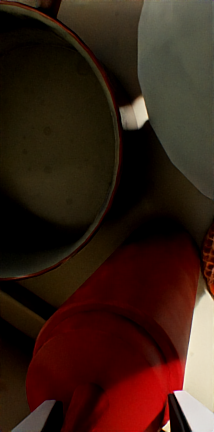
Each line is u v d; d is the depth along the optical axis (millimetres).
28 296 336
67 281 331
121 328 143
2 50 303
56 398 145
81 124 306
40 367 145
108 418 142
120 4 292
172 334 155
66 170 314
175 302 180
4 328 328
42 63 306
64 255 244
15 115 317
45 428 120
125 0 291
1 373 285
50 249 291
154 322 150
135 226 312
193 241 298
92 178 310
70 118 307
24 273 250
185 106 89
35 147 317
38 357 145
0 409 259
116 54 298
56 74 305
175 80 88
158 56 93
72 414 127
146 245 234
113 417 141
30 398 148
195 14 74
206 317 311
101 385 140
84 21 299
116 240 317
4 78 314
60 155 313
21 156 320
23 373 296
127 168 263
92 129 305
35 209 324
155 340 150
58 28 225
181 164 108
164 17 89
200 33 73
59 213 320
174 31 84
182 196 302
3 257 281
